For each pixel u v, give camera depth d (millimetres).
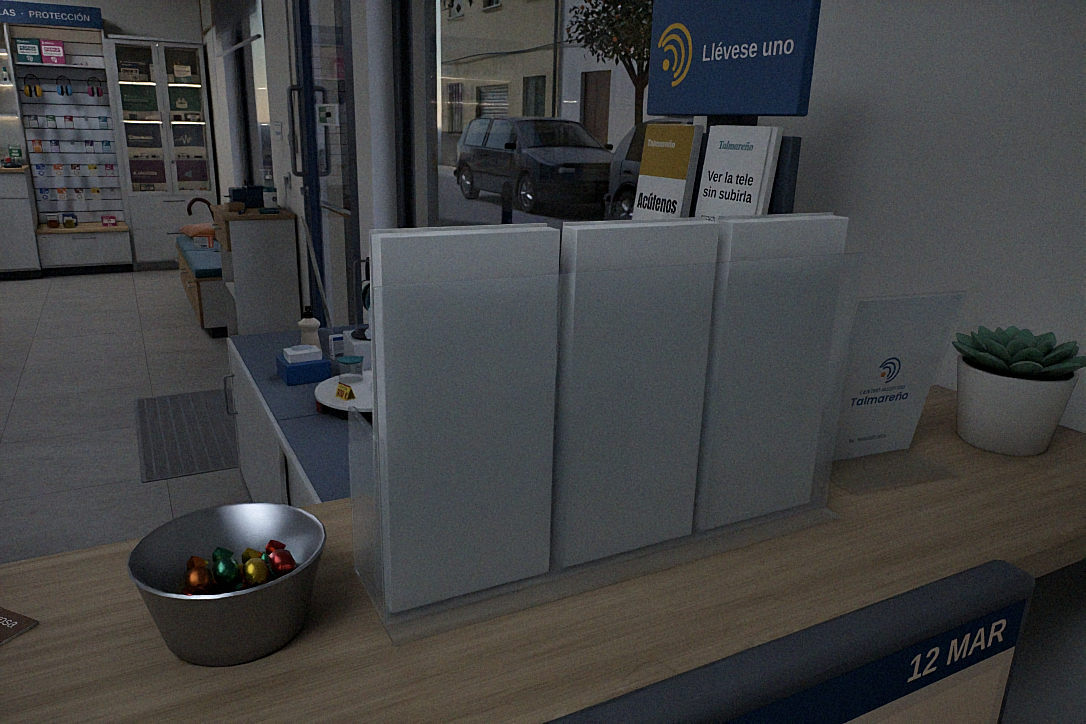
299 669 396
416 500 424
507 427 438
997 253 852
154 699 373
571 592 467
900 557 516
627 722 277
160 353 4617
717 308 495
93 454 3231
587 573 488
